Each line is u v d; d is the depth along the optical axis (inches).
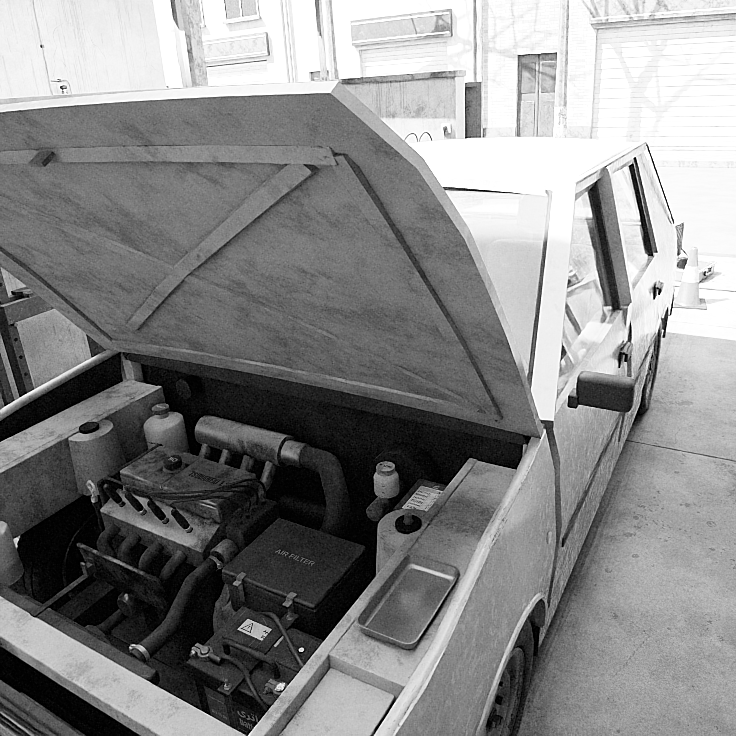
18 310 130.32
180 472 70.15
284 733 39.87
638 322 99.12
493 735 62.41
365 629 44.53
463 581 45.65
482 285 40.15
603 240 87.03
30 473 71.94
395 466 70.64
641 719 71.07
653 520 103.34
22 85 231.76
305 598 54.47
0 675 58.87
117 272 63.42
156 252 55.67
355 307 50.98
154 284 63.02
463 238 36.25
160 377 90.17
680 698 73.12
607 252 87.35
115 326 78.44
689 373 152.59
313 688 42.87
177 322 70.15
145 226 51.59
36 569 77.95
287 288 52.62
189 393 84.48
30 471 71.90
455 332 47.30
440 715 41.77
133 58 271.13
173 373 88.37
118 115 36.63
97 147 41.93
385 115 233.16
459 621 43.41
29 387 136.82
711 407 136.57
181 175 42.05
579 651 80.52
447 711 42.76
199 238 50.06
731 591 87.84
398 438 72.54
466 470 63.93
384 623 46.05
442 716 42.10
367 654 43.71
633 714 71.74
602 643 81.40
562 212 70.65
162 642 50.45
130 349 84.21
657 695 73.75
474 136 230.28
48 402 81.25
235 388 83.11
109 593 75.38
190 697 65.24
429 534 55.17
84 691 44.01
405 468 70.02
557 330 64.47
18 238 63.71
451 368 53.90
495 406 56.41
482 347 48.25
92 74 255.71
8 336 131.76
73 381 83.73
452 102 219.17
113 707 42.48
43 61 237.09
